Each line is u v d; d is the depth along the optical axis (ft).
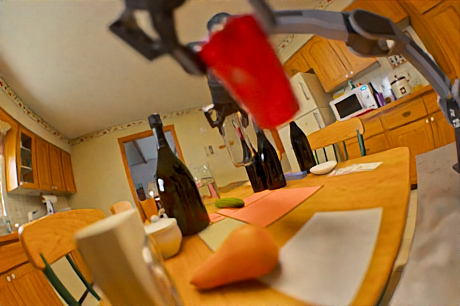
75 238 0.223
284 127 6.803
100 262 0.235
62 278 2.209
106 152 8.130
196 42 0.940
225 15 0.756
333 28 0.511
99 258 0.236
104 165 7.948
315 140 2.296
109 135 8.373
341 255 0.406
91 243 0.238
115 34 0.302
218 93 1.042
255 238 0.490
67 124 5.906
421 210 0.345
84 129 7.249
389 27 0.262
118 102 6.742
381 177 0.756
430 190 0.358
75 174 7.098
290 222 0.876
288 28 0.679
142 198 21.091
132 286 0.248
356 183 0.921
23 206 2.646
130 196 8.200
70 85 3.998
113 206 1.896
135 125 9.116
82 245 0.226
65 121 5.605
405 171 0.580
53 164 4.986
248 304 0.377
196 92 9.006
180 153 9.801
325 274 0.365
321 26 0.546
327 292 0.289
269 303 0.352
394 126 2.831
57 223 0.638
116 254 0.257
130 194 8.224
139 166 22.051
